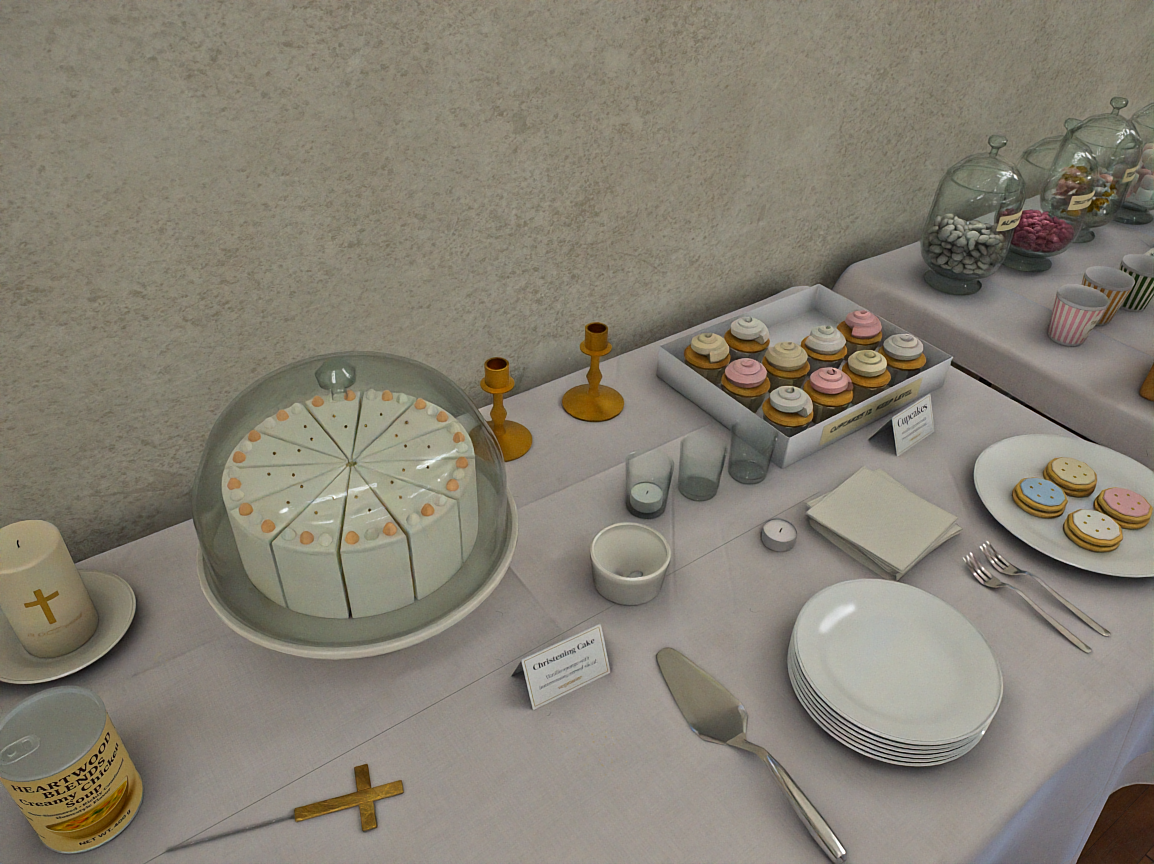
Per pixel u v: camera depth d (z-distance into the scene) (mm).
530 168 1097
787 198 1426
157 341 930
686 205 1296
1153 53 1909
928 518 1026
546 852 727
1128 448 1255
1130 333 1408
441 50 949
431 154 1006
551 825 745
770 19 1204
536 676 827
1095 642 916
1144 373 1318
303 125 903
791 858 729
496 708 832
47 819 681
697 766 792
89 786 681
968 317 1431
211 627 895
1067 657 900
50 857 711
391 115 953
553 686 838
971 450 1160
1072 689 870
